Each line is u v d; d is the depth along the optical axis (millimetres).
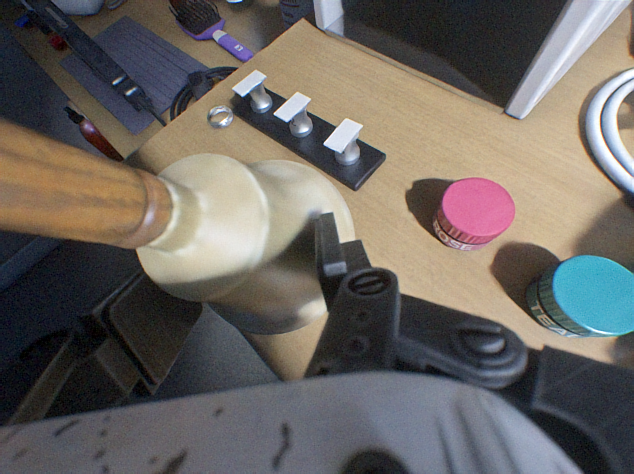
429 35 221
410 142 191
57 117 1056
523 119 184
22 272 1303
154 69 484
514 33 208
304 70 236
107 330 70
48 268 1300
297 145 197
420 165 183
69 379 63
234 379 988
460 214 141
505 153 177
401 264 161
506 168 173
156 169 219
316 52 242
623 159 158
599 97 175
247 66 249
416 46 219
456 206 143
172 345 90
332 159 188
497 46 206
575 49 149
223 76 435
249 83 195
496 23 215
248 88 194
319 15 239
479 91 193
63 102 1041
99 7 590
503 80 193
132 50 515
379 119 203
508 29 210
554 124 179
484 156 179
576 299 119
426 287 154
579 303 118
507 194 141
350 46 238
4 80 905
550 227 155
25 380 53
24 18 630
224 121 220
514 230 158
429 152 186
